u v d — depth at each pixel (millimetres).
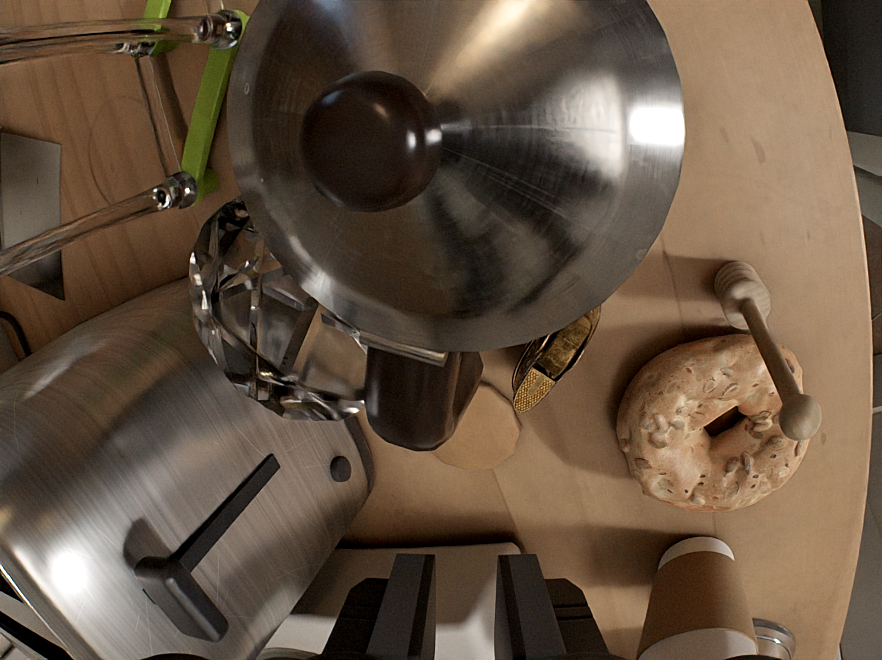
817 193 189
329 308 102
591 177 74
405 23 70
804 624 274
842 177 182
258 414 233
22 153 305
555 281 82
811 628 274
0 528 129
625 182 74
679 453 226
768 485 216
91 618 142
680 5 178
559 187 75
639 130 70
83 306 350
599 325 242
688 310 227
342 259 90
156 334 212
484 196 77
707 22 177
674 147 73
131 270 318
